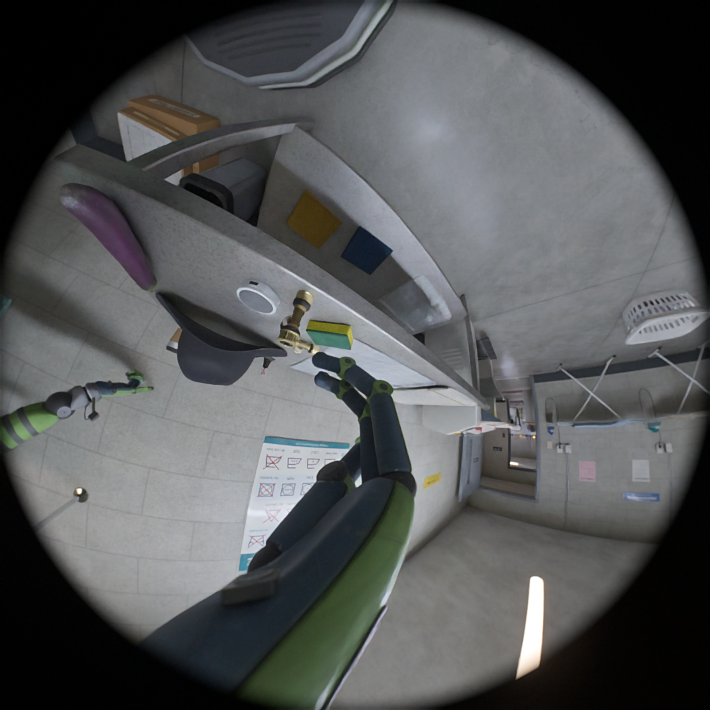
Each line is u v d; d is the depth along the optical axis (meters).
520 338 1.345
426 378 0.463
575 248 0.474
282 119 0.253
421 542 1.153
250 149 0.446
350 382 0.121
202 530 0.372
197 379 0.323
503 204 0.490
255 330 0.368
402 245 0.670
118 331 0.339
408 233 0.609
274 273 0.179
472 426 0.921
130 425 0.327
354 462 0.095
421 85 0.212
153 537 0.256
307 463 0.712
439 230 0.718
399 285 0.910
